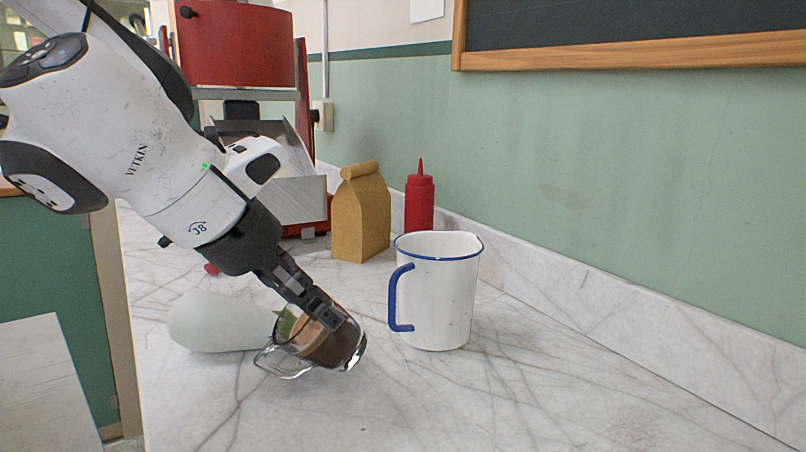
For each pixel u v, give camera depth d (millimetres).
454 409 534
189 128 421
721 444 496
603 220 668
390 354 638
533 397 559
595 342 686
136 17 1083
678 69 558
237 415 514
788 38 449
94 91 353
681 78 556
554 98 715
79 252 1431
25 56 364
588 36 638
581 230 702
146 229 1125
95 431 584
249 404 532
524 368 616
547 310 756
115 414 1600
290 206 926
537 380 592
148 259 942
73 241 1416
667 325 590
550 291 746
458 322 638
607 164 652
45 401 635
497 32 780
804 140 467
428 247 709
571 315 716
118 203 1344
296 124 1234
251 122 1083
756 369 512
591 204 682
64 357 733
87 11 440
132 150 375
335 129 1418
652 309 604
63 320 1455
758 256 512
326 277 882
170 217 414
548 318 753
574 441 492
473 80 865
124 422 1620
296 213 936
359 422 509
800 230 478
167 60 484
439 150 981
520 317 753
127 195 405
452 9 892
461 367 614
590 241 691
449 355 640
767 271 506
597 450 481
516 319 746
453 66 872
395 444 479
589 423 519
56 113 348
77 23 439
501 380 589
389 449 473
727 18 498
